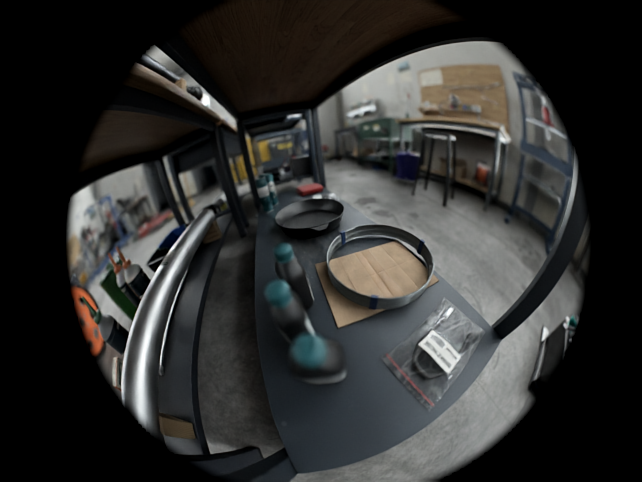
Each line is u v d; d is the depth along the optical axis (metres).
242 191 1.481
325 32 0.148
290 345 0.265
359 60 0.306
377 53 0.236
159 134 0.303
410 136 2.017
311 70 0.380
